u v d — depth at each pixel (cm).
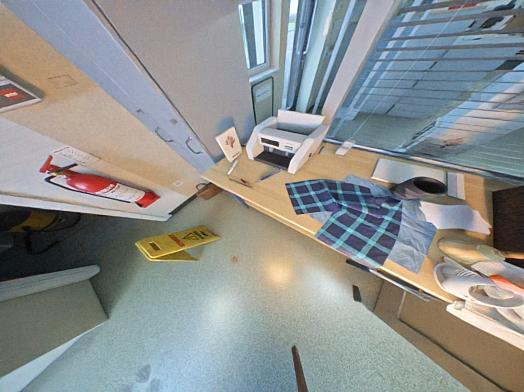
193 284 102.0
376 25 27.6
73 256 127.4
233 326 85.4
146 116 56.8
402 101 190.6
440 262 29.4
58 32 32.5
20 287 79.5
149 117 55.8
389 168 46.0
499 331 23.0
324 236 35.3
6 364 60.3
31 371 68.6
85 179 62.5
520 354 39.7
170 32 29.0
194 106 42.7
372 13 26.7
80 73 50.1
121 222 145.1
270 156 55.0
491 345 44.3
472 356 45.7
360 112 227.0
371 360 71.3
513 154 140.0
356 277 93.2
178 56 32.4
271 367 73.7
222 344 81.1
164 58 30.8
